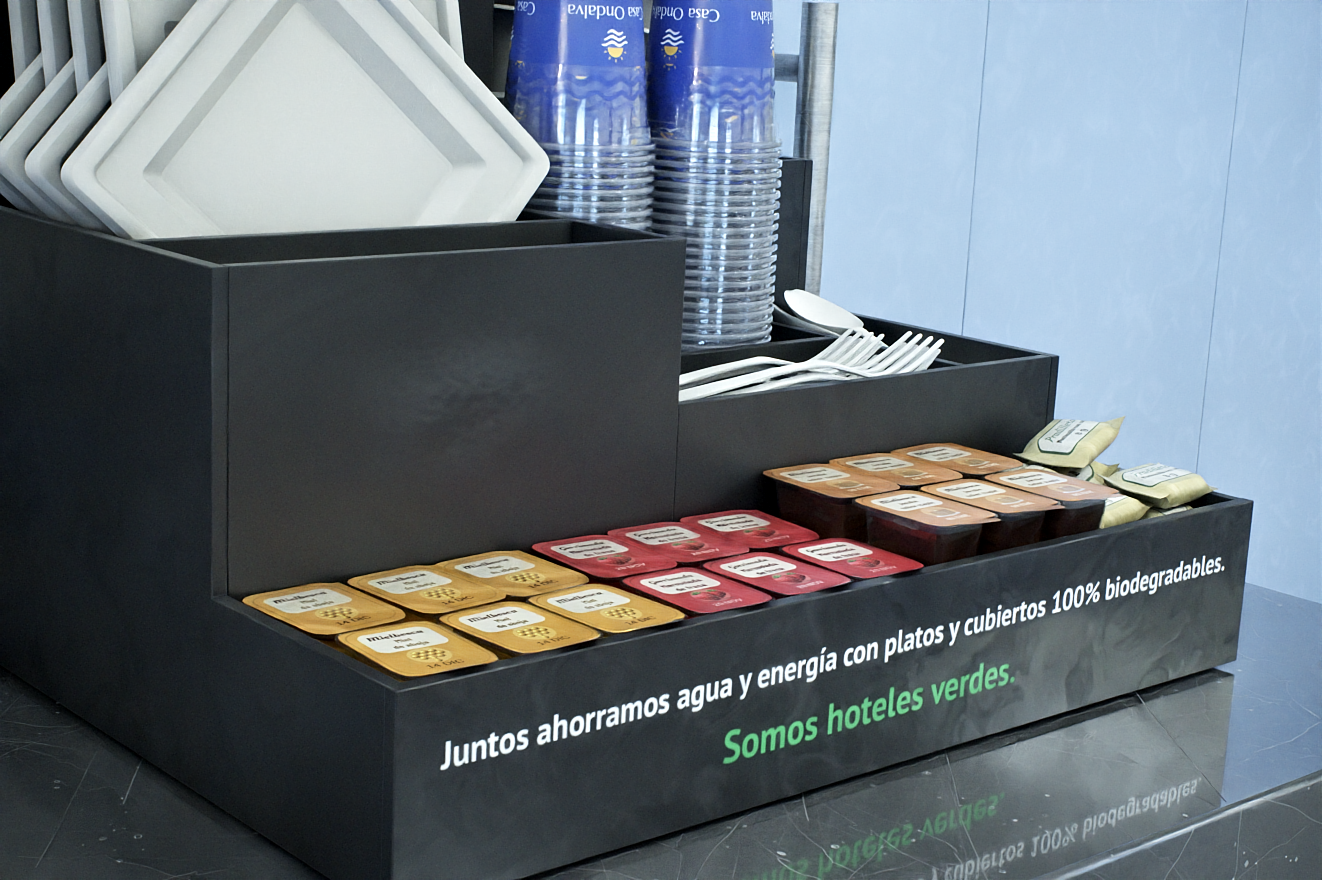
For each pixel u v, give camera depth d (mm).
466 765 629
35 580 790
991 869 685
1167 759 792
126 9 750
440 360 728
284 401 689
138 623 728
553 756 652
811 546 787
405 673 625
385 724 612
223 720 689
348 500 714
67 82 777
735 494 838
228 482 682
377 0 809
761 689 709
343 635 657
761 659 706
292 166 794
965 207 1613
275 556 699
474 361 738
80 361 741
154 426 703
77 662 770
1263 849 767
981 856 695
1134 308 1783
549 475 771
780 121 1465
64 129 748
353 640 653
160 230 748
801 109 1395
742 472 838
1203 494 894
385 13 812
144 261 696
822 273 1523
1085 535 818
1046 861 694
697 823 701
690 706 688
